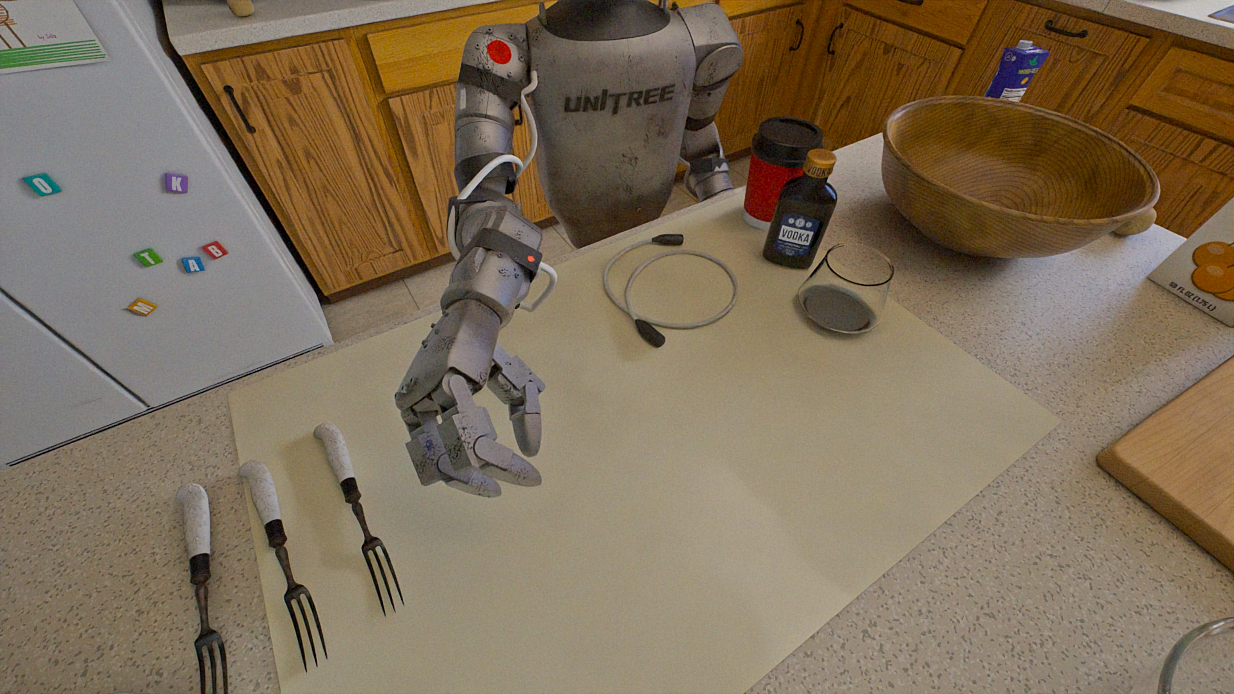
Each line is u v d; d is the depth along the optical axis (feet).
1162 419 1.538
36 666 1.157
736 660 1.177
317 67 4.253
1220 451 1.469
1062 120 2.192
